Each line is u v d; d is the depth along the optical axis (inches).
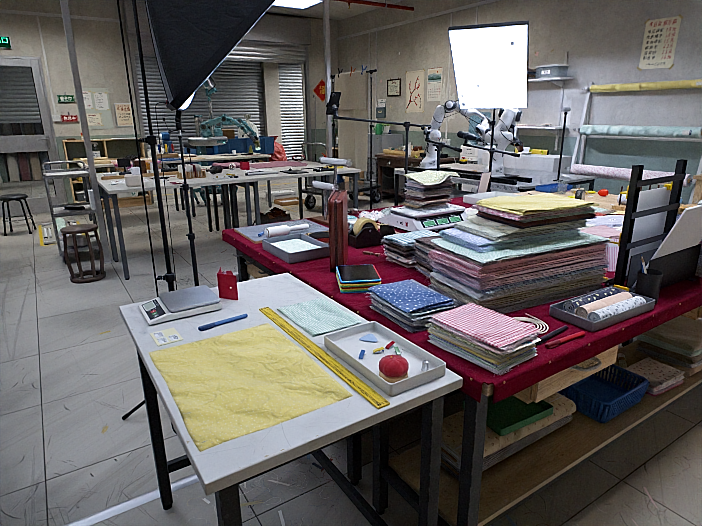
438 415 43.01
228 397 39.28
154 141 71.87
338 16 321.49
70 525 63.25
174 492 69.22
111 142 278.63
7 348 112.73
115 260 177.65
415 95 282.80
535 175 185.55
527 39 120.79
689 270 64.76
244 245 85.60
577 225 60.10
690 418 84.59
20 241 209.18
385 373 40.74
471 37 124.43
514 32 119.76
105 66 267.93
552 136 213.05
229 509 32.96
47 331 121.51
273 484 70.53
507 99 138.87
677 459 74.73
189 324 53.08
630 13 177.92
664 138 175.49
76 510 66.23
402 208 96.03
